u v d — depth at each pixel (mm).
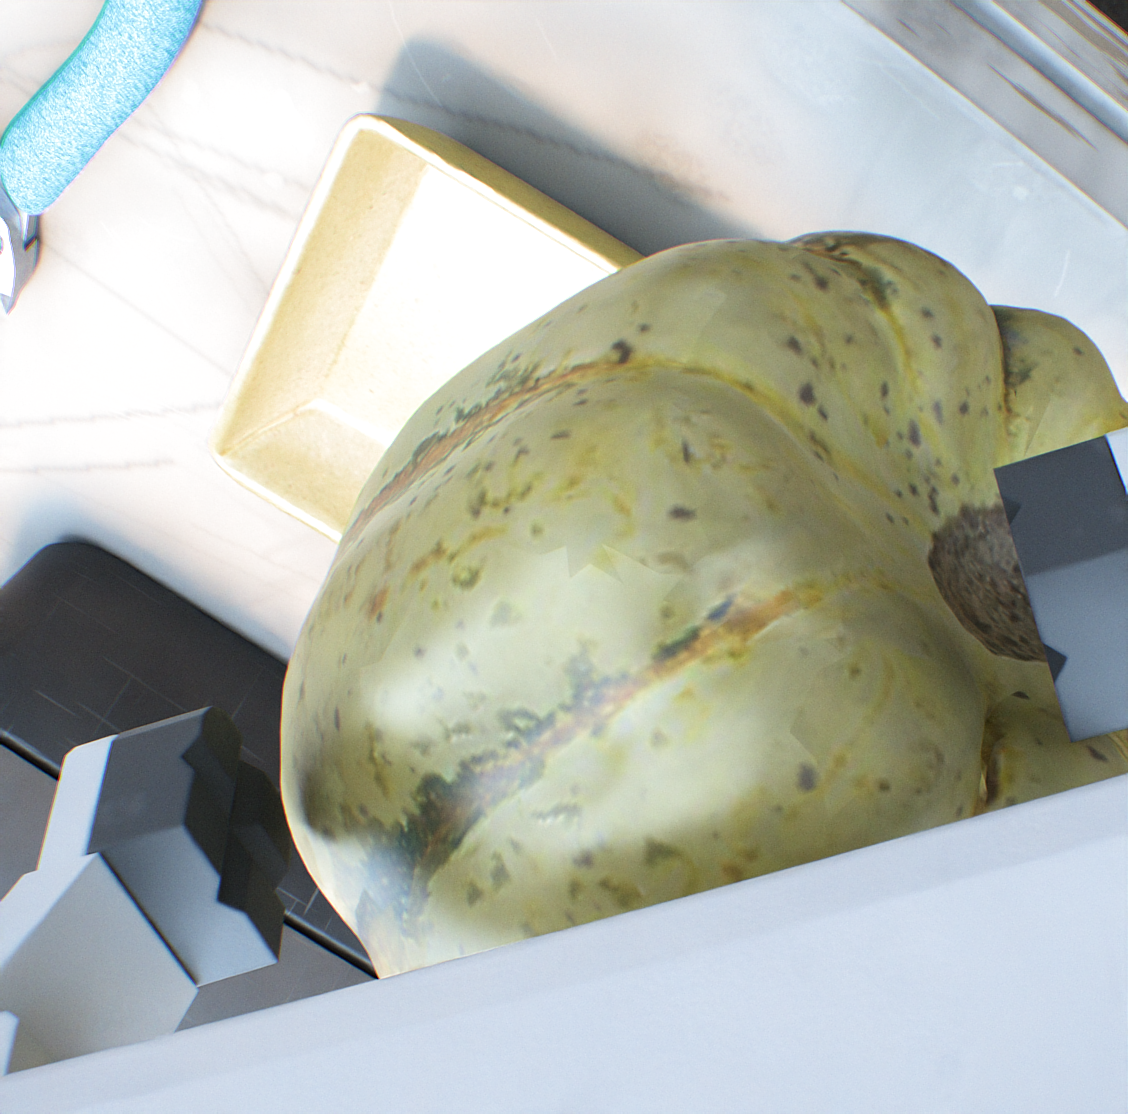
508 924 161
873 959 116
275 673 400
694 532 154
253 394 325
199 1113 124
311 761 178
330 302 315
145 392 360
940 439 181
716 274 170
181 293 338
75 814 167
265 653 403
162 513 384
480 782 162
